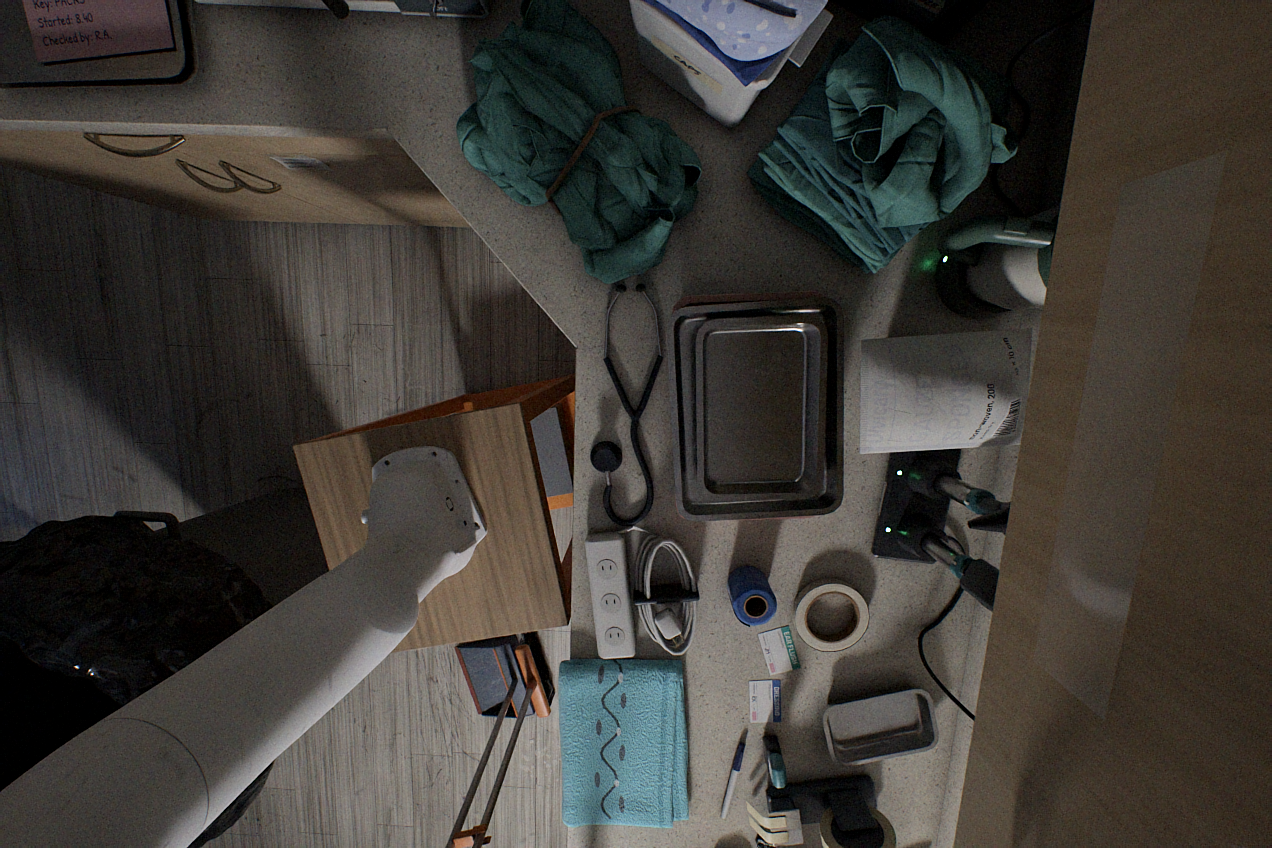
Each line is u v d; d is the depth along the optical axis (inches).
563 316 31.00
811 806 34.92
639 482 32.52
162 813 13.98
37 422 71.75
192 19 28.29
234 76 29.50
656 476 32.41
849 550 32.70
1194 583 7.97
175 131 31.09
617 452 31.96
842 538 32.59
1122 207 9.45
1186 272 8.27
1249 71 7.52
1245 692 7.25
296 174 42.61
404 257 65.97
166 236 66.76
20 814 12.30
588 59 25.18
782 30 18.80
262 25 28.99
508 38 23.45
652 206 25.90
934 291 29.90
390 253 65.96
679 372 28.95
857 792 34.18
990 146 20.65
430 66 28.99
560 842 79.77
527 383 68.04
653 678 33.78
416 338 67.64
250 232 66.24
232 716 16.57
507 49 23.39
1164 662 8.38
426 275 66.24
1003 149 20.72
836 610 33.41
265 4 27.88
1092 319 10.02
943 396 24.68
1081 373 10.22
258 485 71.98
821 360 27.01
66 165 42.46
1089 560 9.83
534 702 70.81
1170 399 8.44
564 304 30.88
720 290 30.37
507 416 34.21
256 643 18.80
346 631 20.25
